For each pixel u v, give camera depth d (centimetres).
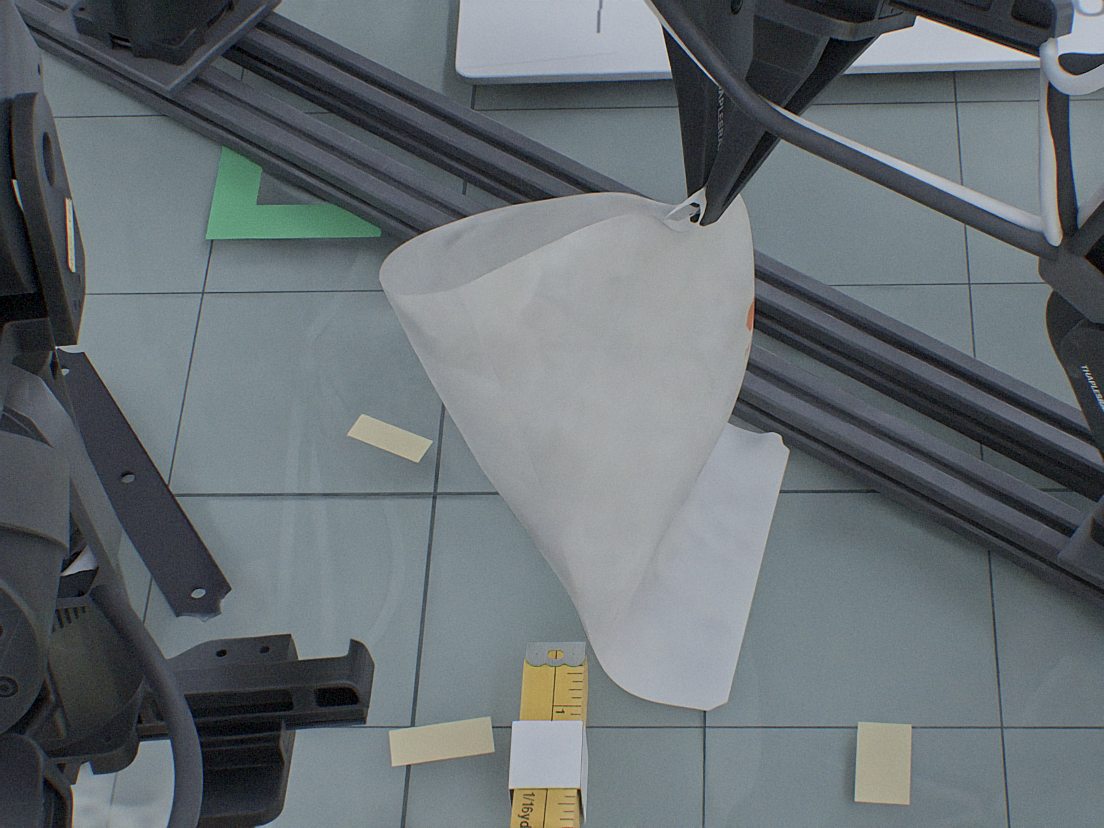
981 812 84.8
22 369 61.4
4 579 56.0
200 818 67.5
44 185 58.9
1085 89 68.6
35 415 60.4
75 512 61.5
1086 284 76.4
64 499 59.6
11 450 57.3
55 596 58.9
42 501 58.1
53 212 59.6
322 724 69.0
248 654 70.3
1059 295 79.0
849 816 85.1
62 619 64.8
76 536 64.8
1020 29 71.5
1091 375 78.7
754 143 75.3
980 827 84.5
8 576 56.2
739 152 75.5
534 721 84.2
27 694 57.7
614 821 85.5
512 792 83.8
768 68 73.9
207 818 67.5
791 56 73.0
